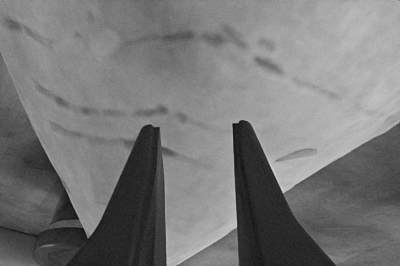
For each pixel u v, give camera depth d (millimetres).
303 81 155
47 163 442
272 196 125
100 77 162
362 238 459
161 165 145
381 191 401
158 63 155
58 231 402
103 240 118
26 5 162
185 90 157
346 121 168
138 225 121
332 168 388
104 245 117
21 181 471
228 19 146
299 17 145
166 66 155
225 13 145
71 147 180
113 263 114
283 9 144
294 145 171
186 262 550
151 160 136
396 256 474
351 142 184
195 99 158
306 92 157
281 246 115
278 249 115
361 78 158
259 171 131
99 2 151
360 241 463
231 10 145
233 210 185
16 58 177
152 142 140
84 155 179
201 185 176
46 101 176
